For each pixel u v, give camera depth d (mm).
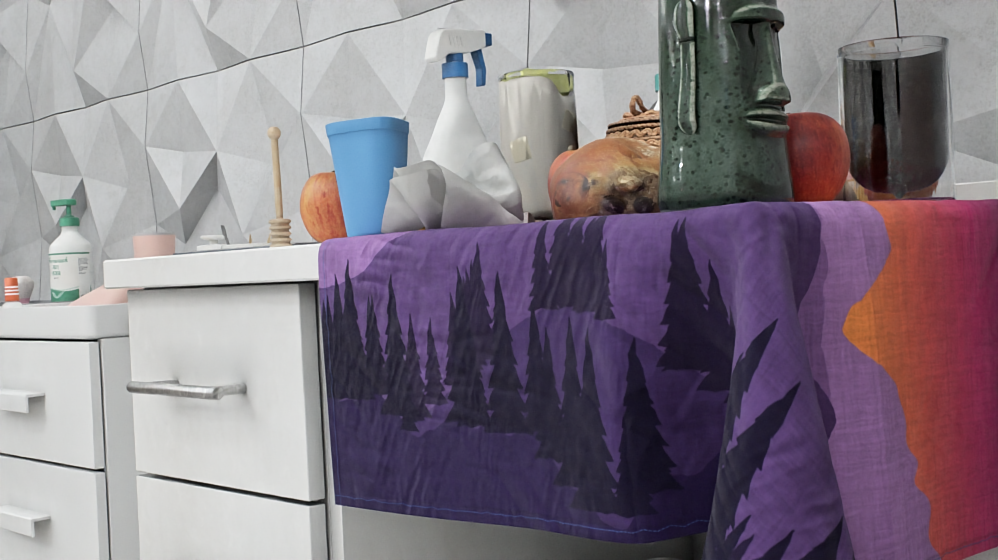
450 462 950
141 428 1367
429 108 1845
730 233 754
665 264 791
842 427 787
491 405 914
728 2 799
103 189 2624
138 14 2496
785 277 733
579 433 842
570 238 849
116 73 2572
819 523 688
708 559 718
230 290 1222
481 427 923
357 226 1098
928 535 841
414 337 975
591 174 924
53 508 1712
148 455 1358
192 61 2364
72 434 1659
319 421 1149
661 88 829
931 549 843
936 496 853
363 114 1987
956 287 879
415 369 976
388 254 996
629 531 814
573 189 930
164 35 2440
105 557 1623
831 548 688
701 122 805
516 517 901
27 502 1774
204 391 1178
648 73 1544
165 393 1233
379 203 1093
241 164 2231
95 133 2636
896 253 829
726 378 792
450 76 1605
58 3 2770
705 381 799
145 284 1303
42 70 2853
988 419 905
